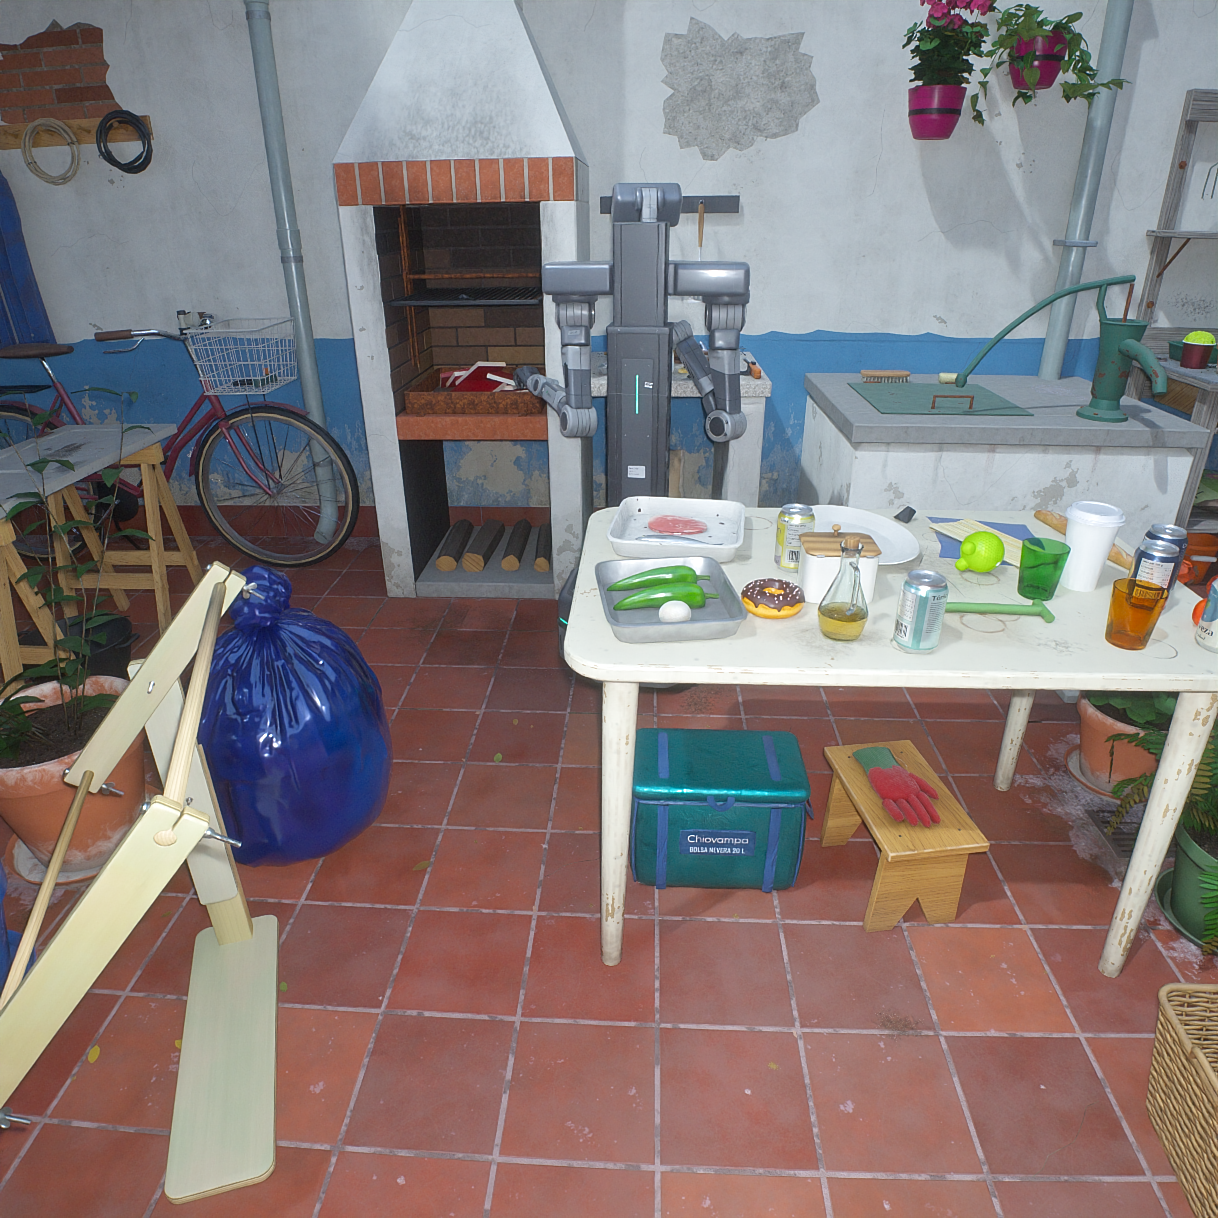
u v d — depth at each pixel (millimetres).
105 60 2853
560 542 2919
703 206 2905
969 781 2038
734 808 1611
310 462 3491
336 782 1709
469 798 2006
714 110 2828
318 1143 1245
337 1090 1325
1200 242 2906
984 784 2026
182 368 3342
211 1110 1272
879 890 1563
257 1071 1335
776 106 2811
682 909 1677
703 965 1550
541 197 2431
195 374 3350
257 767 1603
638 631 1230
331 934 1624
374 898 1712
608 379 2104
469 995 1494
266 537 3646
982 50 2477
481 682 2501
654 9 2705
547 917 1662
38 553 3366
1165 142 2774
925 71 2609
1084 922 1620
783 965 1546
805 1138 1246
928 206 2920
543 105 2404
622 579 1409
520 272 3058
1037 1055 1360
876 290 3058
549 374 2662
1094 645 1228
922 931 1612
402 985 1514
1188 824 1527
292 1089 1325
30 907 1680
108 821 1746
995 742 2185
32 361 3361
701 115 2837
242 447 3478
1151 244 2922
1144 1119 1250
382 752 1837
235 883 1506
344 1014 1457
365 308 2602
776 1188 1179
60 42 2830
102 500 1717
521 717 2326
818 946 1585
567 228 2465
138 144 2974
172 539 3642
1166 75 2685
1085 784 1977
